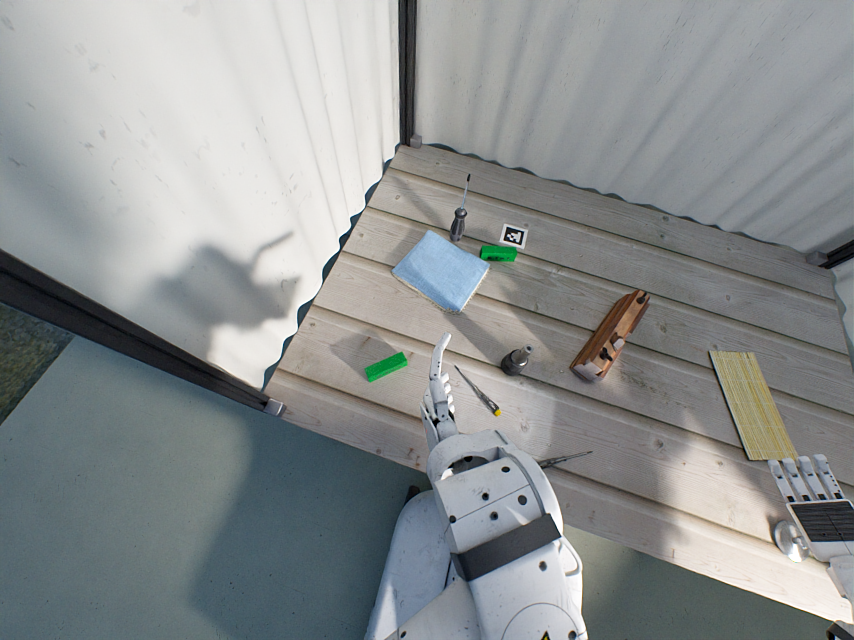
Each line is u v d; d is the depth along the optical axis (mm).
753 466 667
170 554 1111
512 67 763
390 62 754
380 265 815
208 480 1210
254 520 1167
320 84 540
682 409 708
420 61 811
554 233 892
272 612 1064
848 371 771
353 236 847
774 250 916
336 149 686
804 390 744
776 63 621
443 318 764
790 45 595
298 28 454
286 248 598
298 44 467
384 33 692
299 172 573
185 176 357
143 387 1334
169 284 393
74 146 262
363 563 1134
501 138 931
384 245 841
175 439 1261
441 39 769
